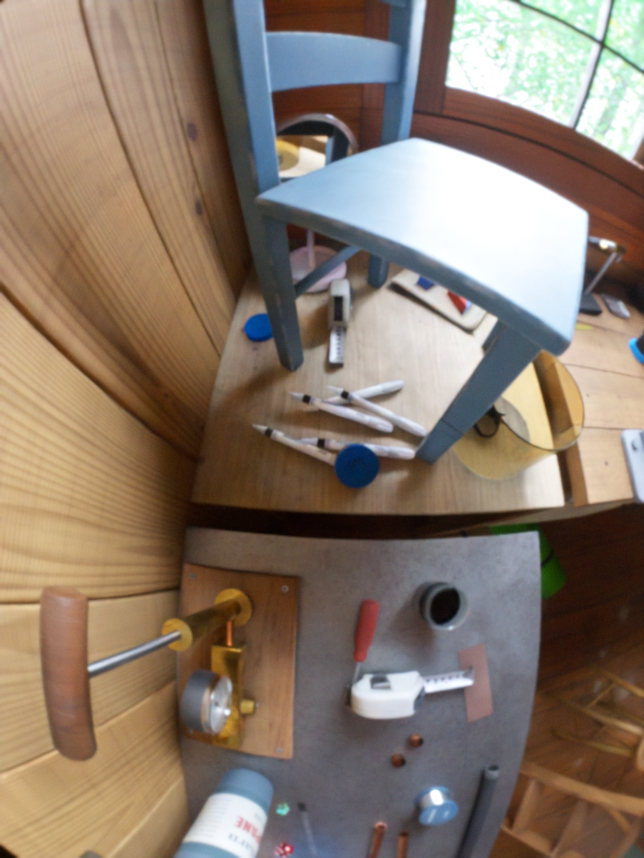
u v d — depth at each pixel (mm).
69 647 71
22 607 108
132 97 134
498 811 156
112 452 230
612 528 1114
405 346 487
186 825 141
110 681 167
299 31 209
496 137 349
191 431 394
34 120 63
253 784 191
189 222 316
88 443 198
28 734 58
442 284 167
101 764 102
